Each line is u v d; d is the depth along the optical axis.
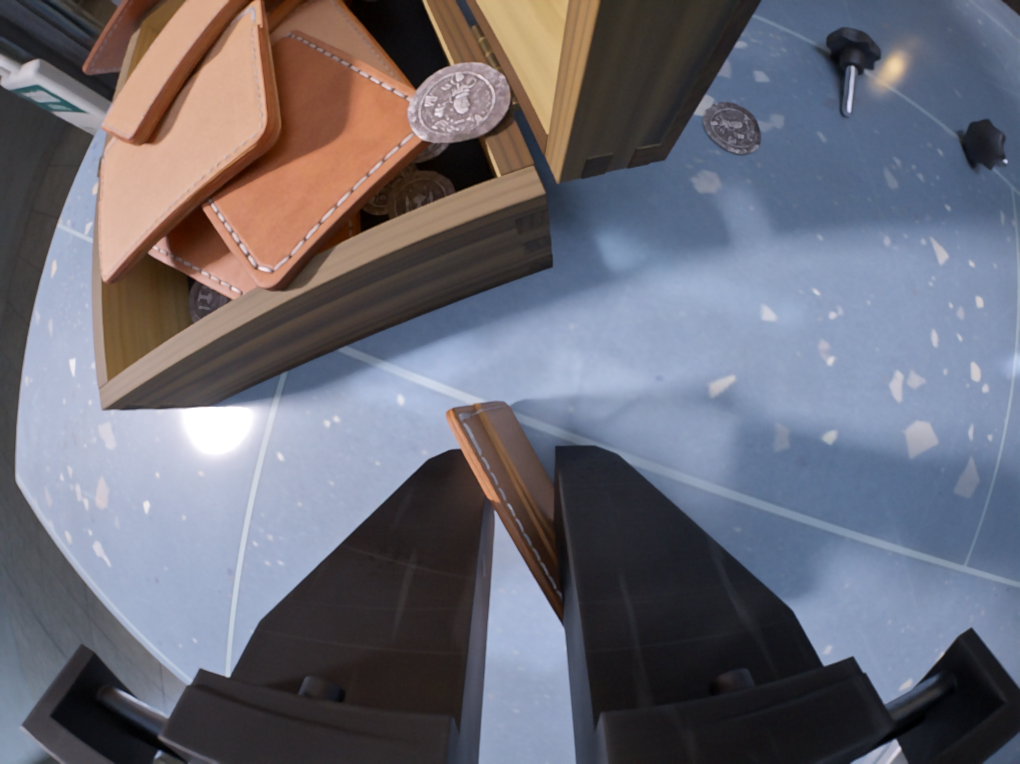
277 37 0.120
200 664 0.175
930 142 0.134
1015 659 0.100
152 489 0.183
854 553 0.135
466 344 0.162
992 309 0.126
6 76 0.316
